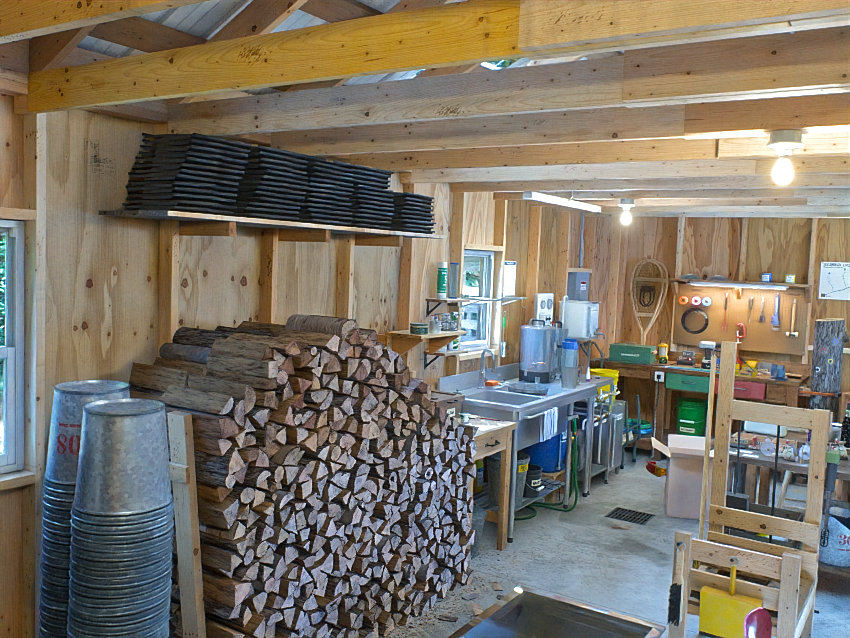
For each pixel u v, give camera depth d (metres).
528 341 6.169
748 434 5.188
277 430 3.151
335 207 3.885
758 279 7.653
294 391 3.181
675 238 8.068
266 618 3.112
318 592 3.431
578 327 6.859
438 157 4.137
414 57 1.969
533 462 6.130
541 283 6.931
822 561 4.622
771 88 2.068
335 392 3.455
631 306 8.346
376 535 3.725
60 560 2.555
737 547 3.484
